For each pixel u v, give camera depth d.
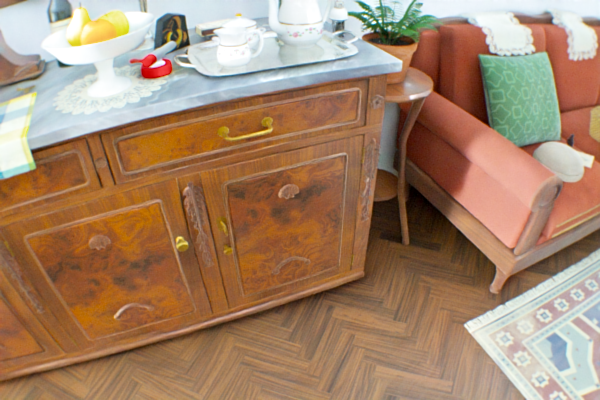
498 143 1.329
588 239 1.820
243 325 1.483
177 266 1.167
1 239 0.866
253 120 0.982
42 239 0.919
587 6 1.892
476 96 1.593
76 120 0.783
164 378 1.297
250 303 1.411
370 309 1.546
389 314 1.527
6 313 0.992
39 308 1.032
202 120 0.930
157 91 0.872
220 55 0.922
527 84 1.464
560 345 1.378
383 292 1.607
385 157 1.977
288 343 1.429
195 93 0.858
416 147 1.722
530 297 1.570
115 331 1.222
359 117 1.107
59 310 1.079
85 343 1.205
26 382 1.212
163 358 1.358
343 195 1.264
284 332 1.465
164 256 1.122
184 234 1.111
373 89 1.071
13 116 0.815
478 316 1.510
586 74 1.826
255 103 0.960
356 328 1.481
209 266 1.206
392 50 1.251
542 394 1.229
